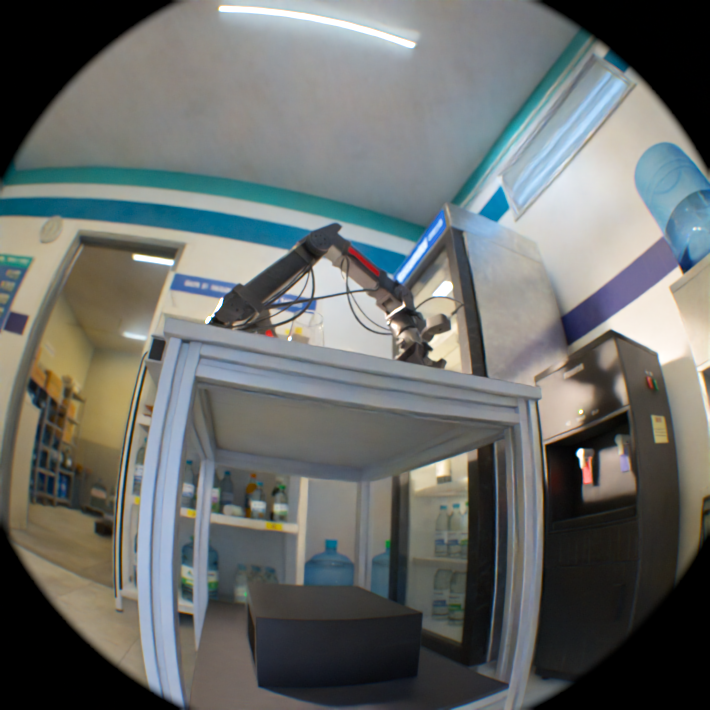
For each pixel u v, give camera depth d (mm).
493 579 778
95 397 4886
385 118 2011
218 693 308
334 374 492
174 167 2293
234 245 2220
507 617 439
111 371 5176
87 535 2218
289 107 1931
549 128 1607
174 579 319
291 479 1707
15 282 1504
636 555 494
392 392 522
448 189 2535
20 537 1103
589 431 801
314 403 497
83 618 649
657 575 484
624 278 1085
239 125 2029
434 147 2197
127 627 767
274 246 2320
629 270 1059
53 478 3207
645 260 977
